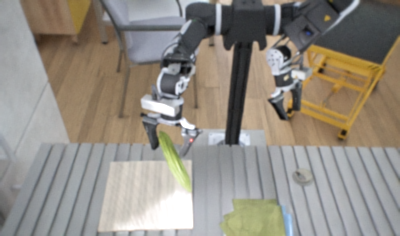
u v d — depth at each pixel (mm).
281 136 2509
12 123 1439
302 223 1166
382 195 1252
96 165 1308
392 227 1175
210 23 1220
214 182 1266
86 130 2504
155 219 1158
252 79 2953
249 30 1231
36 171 1286
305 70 1084
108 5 2109
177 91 892
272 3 3860
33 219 1158
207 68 3045
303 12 1084
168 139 1006
